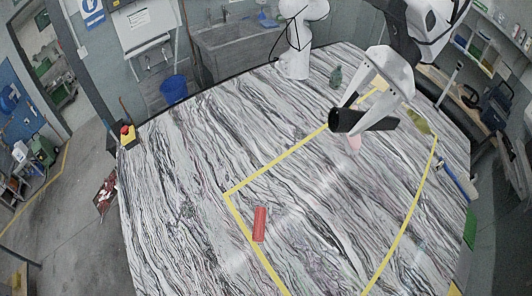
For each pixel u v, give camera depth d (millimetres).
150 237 427
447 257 344
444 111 1554
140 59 1270
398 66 204
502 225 372
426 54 177
